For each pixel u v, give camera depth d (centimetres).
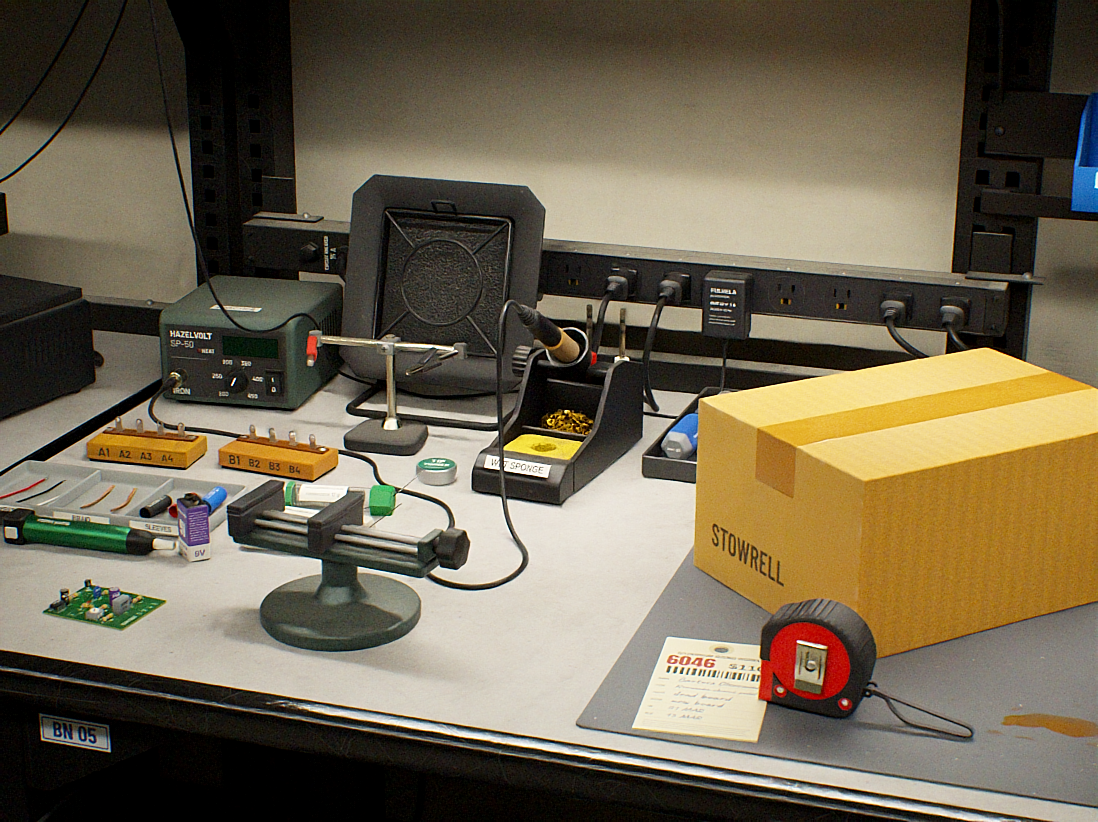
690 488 169.6
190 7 198.8
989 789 120.8
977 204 187.0
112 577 151.0
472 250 187.3
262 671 135.9
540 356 176.1
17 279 194.1
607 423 172.3
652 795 123.5
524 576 151.6
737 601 146.9
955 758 124.4
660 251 191.9
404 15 209.1
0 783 149.5
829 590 137.8
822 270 185.2
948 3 191.1
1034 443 139.6
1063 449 140.9
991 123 178.2
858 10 194.0
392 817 241.0
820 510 137.3
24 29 224.0
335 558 140.3
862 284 183.2
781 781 122.0
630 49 202.5
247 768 228.4
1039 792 120.4
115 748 145.3
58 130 207.9
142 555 155.0
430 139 212.4
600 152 206.8
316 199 218.9
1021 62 181.8
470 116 210.2
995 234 182.2
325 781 212.5
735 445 145.4
